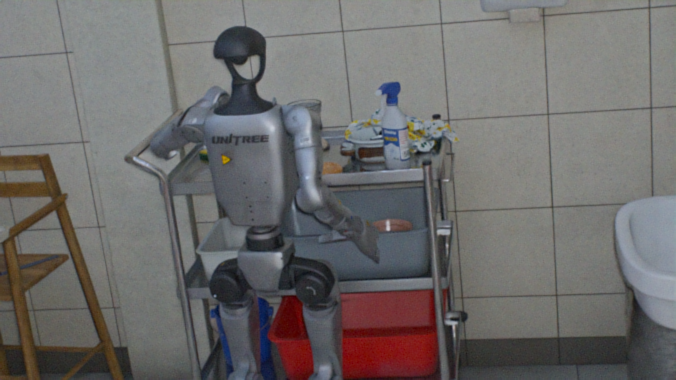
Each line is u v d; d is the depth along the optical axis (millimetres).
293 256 2703
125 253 3573
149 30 3308
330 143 3243
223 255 3073
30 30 3438
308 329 2737
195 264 3219
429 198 2810
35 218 3211
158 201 3491
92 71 3383
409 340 3034
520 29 3181
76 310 3745
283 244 2678
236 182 2579
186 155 3195
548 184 3319
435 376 3078
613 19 3127
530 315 3469
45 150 3566
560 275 3408
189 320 3027
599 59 3170
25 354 3166
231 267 2713
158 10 3299
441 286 2895
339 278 3015
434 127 3126
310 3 3259
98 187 3511
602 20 3133
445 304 3186
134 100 3391
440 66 3256
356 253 2973
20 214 3659
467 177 3355
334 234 2729
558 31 3164
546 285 3427
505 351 3525
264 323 3245
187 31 3352
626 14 3116
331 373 2769
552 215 3351
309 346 3079
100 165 3484
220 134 2546
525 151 3297
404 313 3394
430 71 3266
